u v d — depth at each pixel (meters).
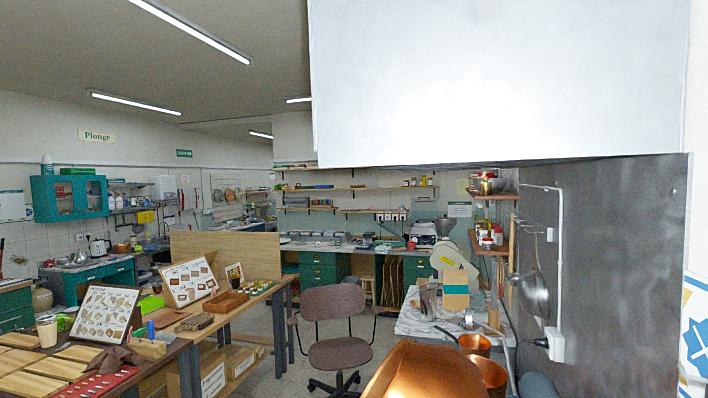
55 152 3.695
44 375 1.553
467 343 1.690
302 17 2.007
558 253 1.039
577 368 0.889
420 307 1.944
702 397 0.446
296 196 4.880
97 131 4.136
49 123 3.642
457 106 0.561
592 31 0.495
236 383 2.395
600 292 0.747
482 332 1.800
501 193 1.851
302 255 4.233
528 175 1.434
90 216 3.800
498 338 1.733
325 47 0.623
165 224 5.093
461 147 0.565
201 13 1.919
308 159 4.731
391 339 3.477
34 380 1.491
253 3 1.831
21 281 2.942
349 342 2.496
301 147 4.787
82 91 3.409
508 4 0.525
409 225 4.410
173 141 5.267
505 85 0.537
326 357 2.286
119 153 4.407
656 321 0.542
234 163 6.743
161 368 2.622
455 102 0.562
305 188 4.604
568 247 0.949
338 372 2.415
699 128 0.454
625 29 0.483
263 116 4.931
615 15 0.485
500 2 0.528
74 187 3.641
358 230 4.633
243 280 2.902
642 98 0.484
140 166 4.704
